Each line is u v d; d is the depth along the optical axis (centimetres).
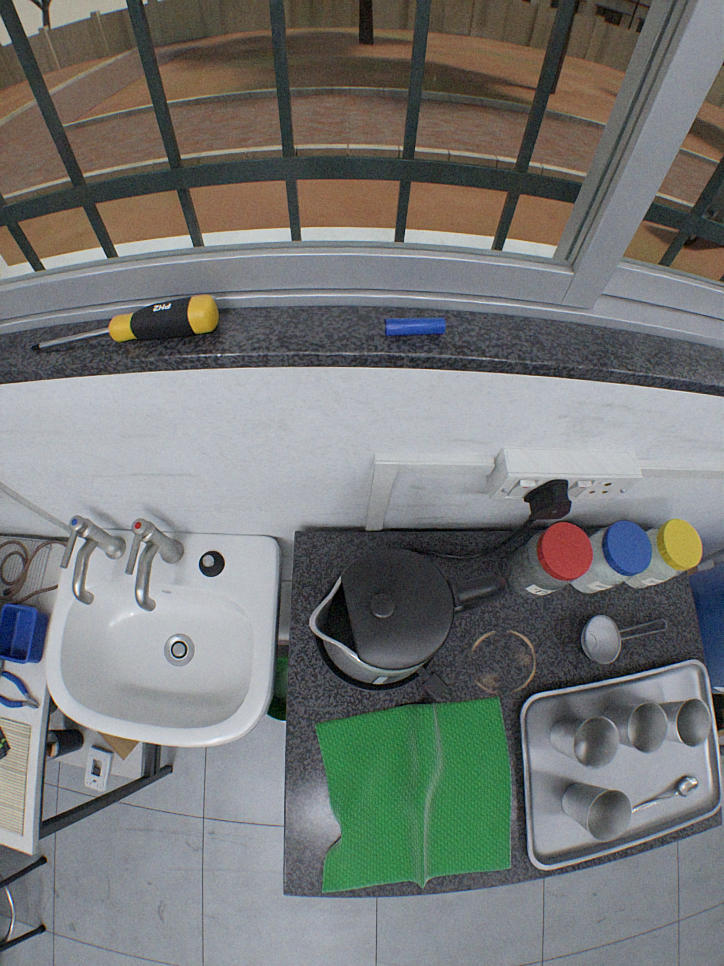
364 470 48.5
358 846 41.2
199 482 51.8
